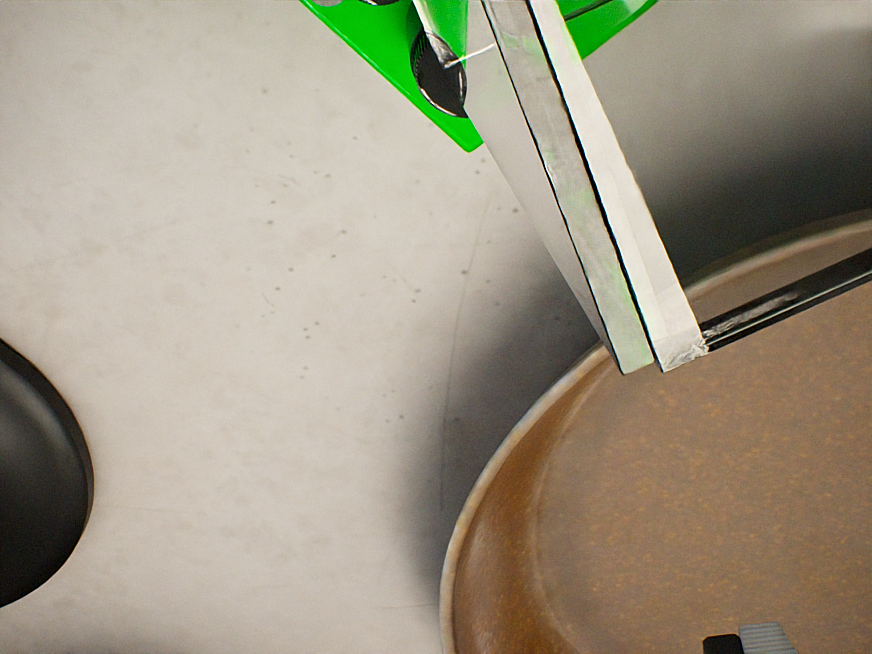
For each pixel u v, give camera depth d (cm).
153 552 37.0
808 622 37.4
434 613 38.2
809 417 33.4
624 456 34.1
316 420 34.4
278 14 28.4
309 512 36.1
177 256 31.7
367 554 36.9
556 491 34.7
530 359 33.2
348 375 33.6
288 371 33.5
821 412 33.3
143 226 31.3
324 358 33.3
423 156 30.2
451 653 34.4
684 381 32.8
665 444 33.9
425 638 38.7
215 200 30.9
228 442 34.8
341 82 29.2
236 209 31.0
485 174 30.4
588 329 32.7
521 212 30.9
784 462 34.2
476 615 35.0
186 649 39.1
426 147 30.1
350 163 30.3
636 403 33.2
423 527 36.4
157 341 33.1
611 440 33.8
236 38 28.7
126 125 29.8
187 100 29.5
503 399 33.9
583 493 34.8
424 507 36.0
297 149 30.1
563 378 29.5
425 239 31.4
